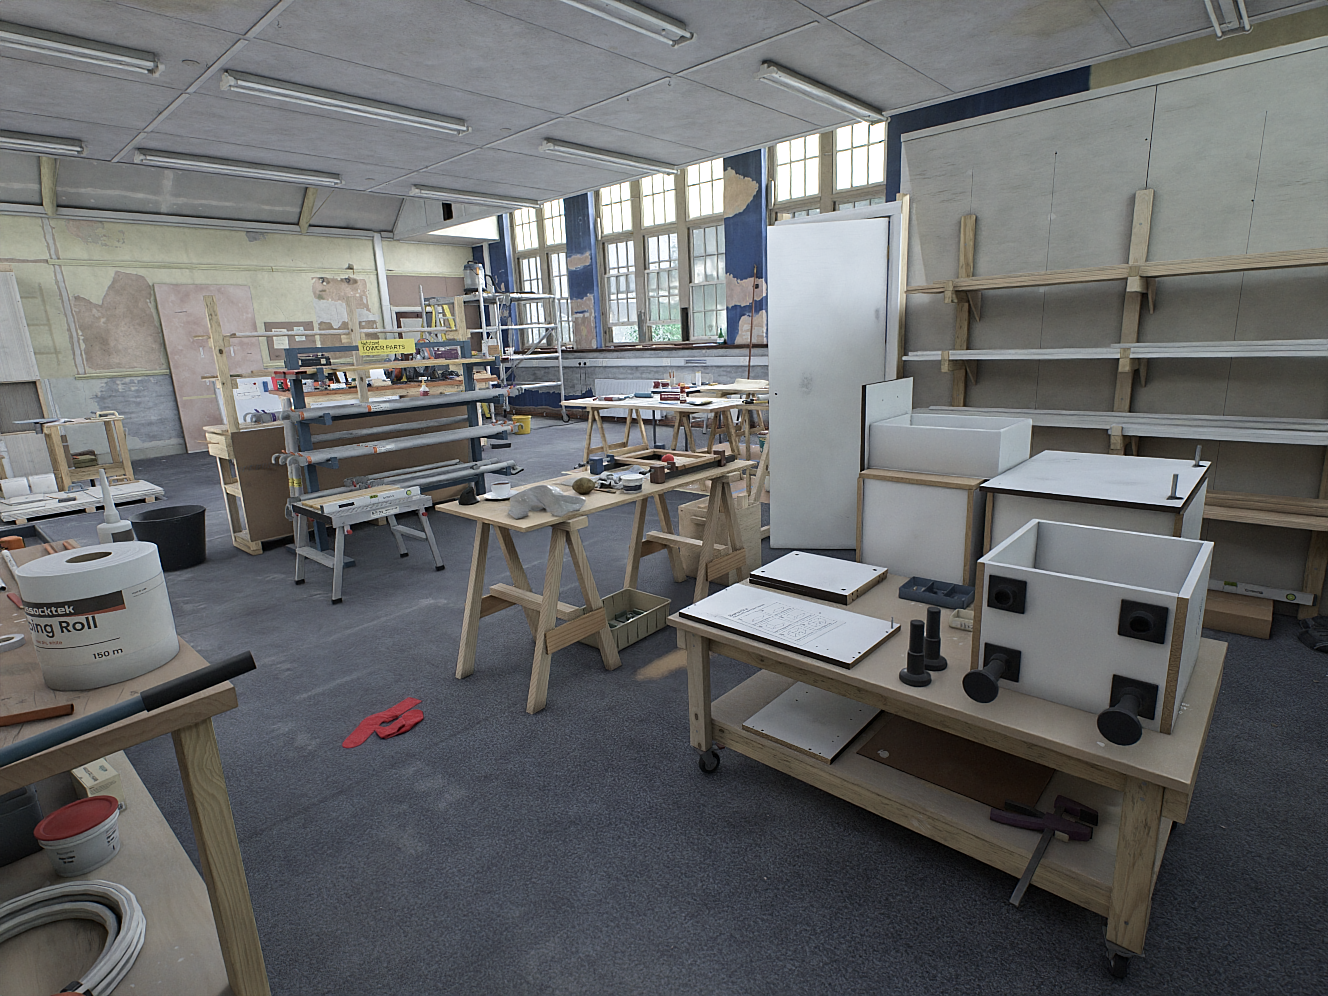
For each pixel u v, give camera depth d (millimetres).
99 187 9014
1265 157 2972
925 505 2337
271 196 10392
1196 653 1704
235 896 1154
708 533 3383
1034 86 6737
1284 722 2398
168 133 5827
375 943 1680
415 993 1545
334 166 7126
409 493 4266
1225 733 2352
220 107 5271
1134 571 1790
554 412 12693
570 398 12301
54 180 8573
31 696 1073
